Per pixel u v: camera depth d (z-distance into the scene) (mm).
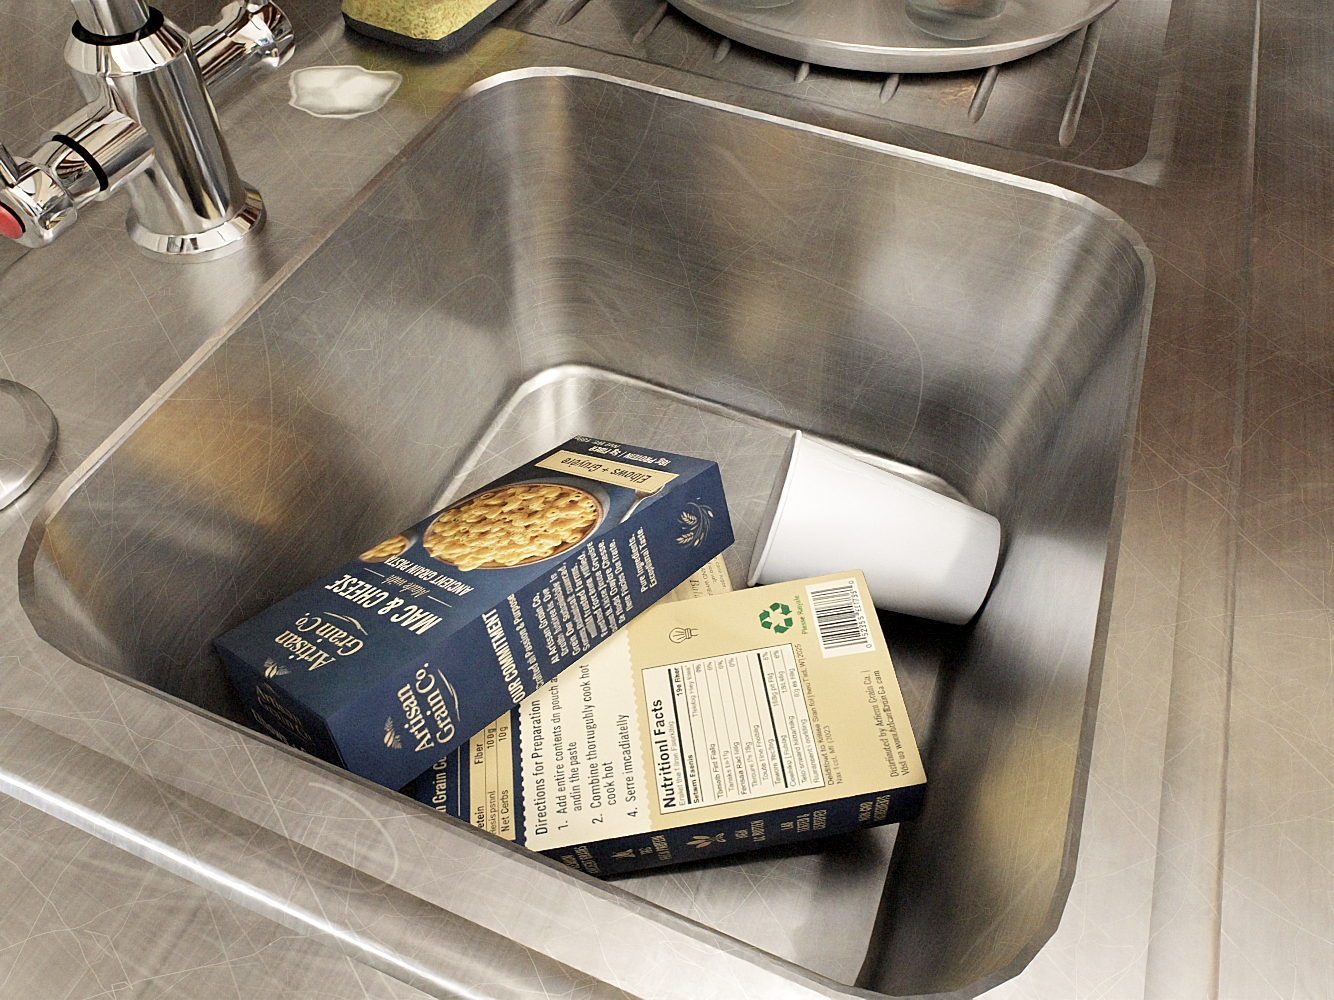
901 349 530
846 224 490
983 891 313
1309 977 241
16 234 321
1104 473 357
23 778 256
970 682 448
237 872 243
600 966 235
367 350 453
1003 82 506
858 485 481
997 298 487
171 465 358
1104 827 260
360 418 463
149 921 239
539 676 401
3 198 314
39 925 238
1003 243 466
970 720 419
